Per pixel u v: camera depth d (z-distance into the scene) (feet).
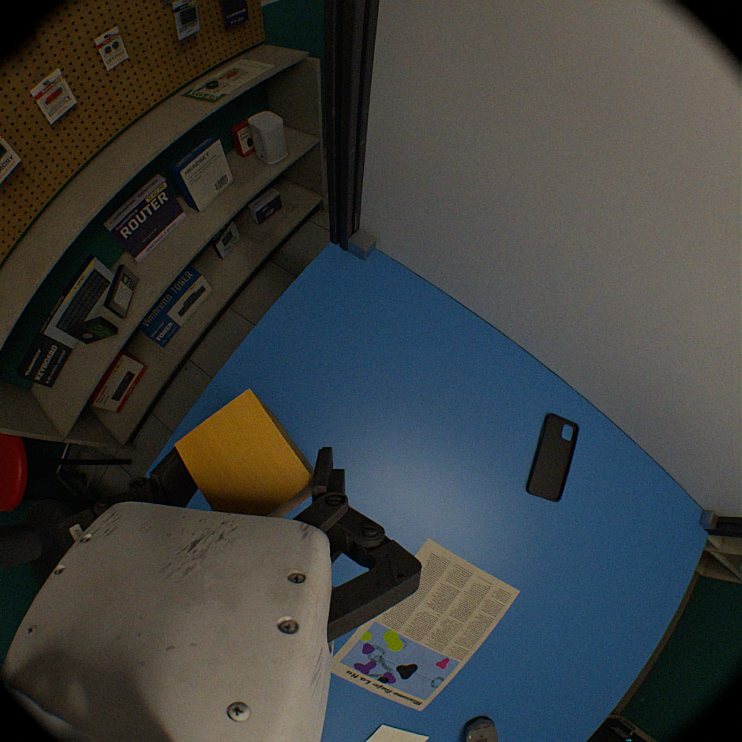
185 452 0.534
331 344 1.847
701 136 0.453
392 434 1.750
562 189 0.946
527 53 0.606
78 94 1.460
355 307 1.911
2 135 1.078
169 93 2.261
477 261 1.567
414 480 1.697
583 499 1.720
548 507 1.699
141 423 4.182
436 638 1.475
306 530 0.362
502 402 1.834
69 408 2.723
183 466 0.547
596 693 1.341
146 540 0.298
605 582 1.584
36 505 1.954
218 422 0.557
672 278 0.877
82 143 1.839
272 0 2.209
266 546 0.325
